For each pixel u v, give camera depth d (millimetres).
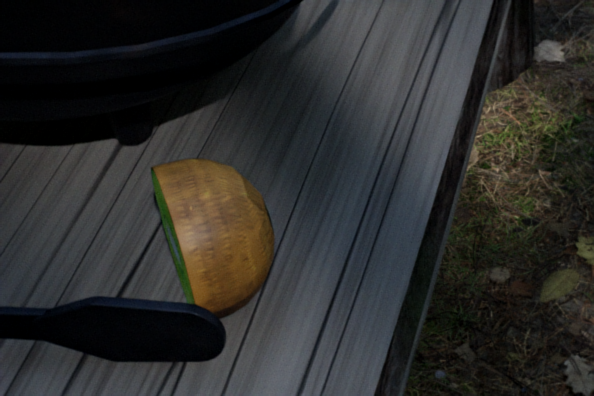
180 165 368
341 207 422
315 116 466
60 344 376
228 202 357
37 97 413
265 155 451
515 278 1436
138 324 362
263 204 372
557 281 1420
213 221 352
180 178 360
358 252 403
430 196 420
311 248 407
